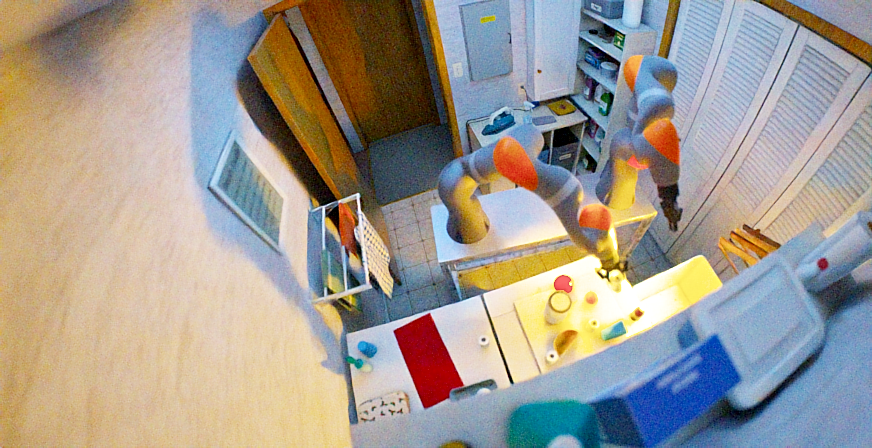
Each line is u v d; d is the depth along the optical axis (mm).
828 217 734
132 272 442
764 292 448
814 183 780
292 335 1007
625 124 2043
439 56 1927
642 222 1575
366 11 2459
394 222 2942
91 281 336
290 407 825
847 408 152
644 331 626
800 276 459
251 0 1257
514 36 1914
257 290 891
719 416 464
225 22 975
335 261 1422
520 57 2063
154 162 560
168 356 471
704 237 1687
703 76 1260
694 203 1707
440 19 1720
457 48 1916
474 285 2424
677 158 772
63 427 194
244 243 894
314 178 1735
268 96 1333
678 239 1976
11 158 192
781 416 270
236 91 1027
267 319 893
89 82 351
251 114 1128
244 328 764
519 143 904
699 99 1364
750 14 781
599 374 600
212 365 591
